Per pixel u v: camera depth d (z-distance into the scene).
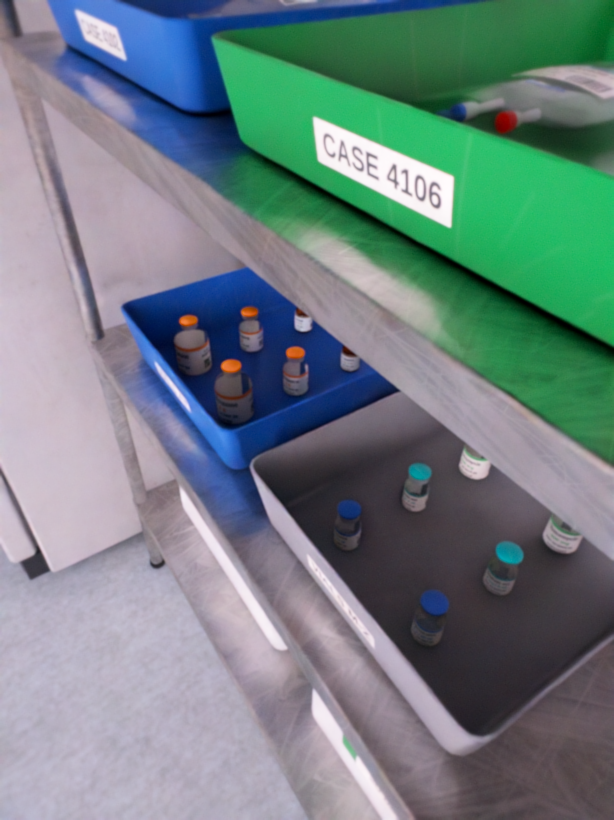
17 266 0.772
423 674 0.464
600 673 0.470
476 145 0.197
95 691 0.997
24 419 0.904
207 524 0.601
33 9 0.638
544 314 0.213
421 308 0.216
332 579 0.462
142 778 0.901
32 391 0.885
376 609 0.505
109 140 0.409
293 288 0.265
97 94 0.435
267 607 0.517
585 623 0.498
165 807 0.874
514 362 0.191
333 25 0.356
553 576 0.532
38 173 0.725
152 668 1.025
